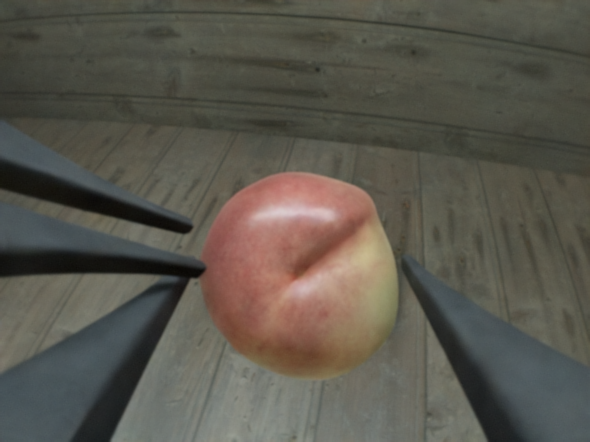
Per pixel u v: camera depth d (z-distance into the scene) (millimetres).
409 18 646
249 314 149
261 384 464
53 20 743
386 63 703
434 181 735
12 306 528
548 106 689
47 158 123
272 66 744
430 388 459
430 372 474
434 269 589
